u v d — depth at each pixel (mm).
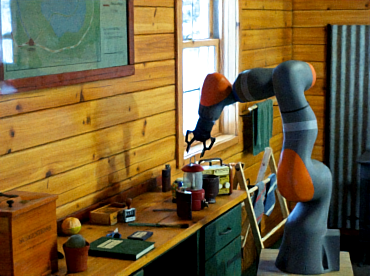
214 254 3323
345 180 5853
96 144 3206
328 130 5838
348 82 5732
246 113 4984
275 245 5683
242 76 3176
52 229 2474
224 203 3392
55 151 2921
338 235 3061
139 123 3564
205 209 3288
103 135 3257
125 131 3440
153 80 3677
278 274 3036
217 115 3320
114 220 3064
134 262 2579
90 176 3175
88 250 2664
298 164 2992
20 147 2711
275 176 4131
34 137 2787
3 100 2606
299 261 3038
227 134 4817
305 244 3038
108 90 3276
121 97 3388
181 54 3917
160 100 3763
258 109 4838
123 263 2568
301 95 3007
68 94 2984
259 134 4887
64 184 2993
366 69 5670
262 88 3135
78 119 3062
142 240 2813
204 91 3298
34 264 2390
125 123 3441
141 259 2623
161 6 3723
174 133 3940
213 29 4741
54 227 2484
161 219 3131
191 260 3205
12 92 2614
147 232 2843
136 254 2600
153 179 3689
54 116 2901
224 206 3361
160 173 3807
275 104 5578
